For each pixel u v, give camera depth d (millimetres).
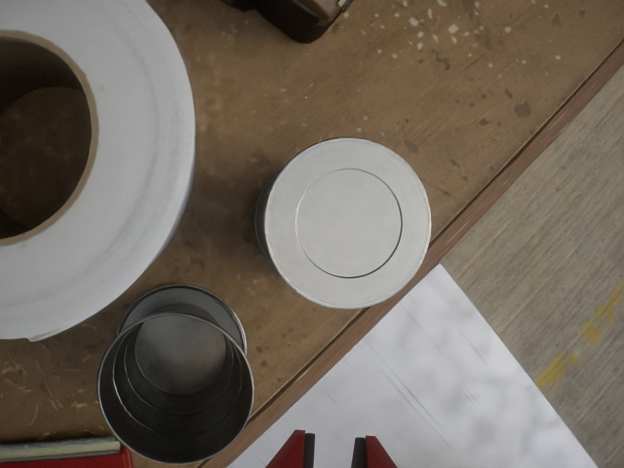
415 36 357
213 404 312
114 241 230
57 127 326
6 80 281
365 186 267
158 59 230
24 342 326
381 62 354
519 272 1344
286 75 346
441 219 363
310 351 352
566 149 1356
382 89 355
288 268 262
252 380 261
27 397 327
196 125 338
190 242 340
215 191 341
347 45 351
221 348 342
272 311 348
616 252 1387
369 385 498
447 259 1314
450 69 361
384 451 118
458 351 509
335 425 494
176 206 234
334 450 495
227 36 339
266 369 349
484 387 515
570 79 375
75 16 224
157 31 230
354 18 351
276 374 350
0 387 324
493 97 366
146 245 232
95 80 226
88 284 229
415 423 505
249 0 316
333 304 266
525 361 1354
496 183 368
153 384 336
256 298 347
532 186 1343
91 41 225
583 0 376
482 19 364
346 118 352
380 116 355
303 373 352
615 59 381
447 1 360
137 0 228
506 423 519
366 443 121
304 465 113
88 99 226
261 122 344
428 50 359
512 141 369
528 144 372
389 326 499
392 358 500
